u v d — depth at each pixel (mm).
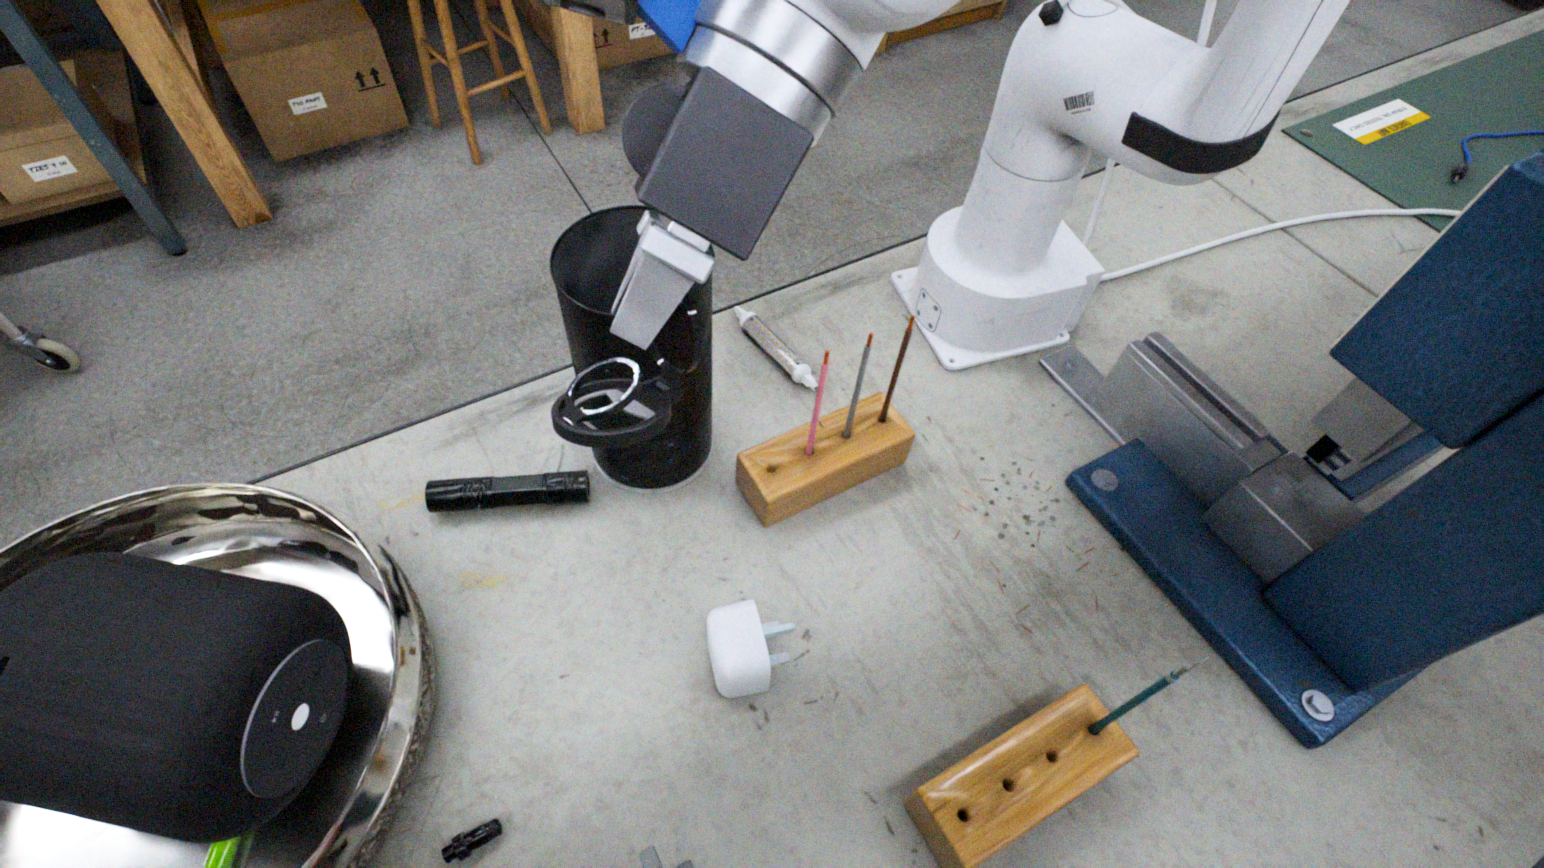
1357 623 494
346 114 2279
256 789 411
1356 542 474
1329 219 839
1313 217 830
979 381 691
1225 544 582
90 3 2174
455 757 496
